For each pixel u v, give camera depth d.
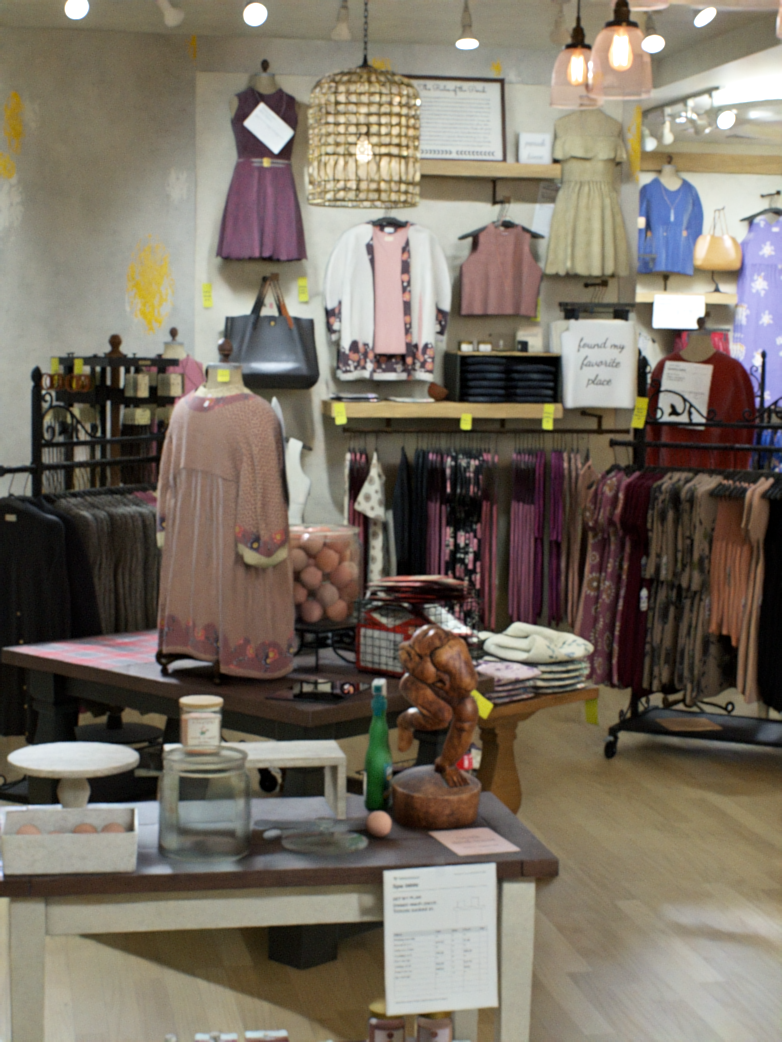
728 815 7.165
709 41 9.917
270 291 10.197
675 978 5.353
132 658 6.001
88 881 3.604
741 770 7.903
